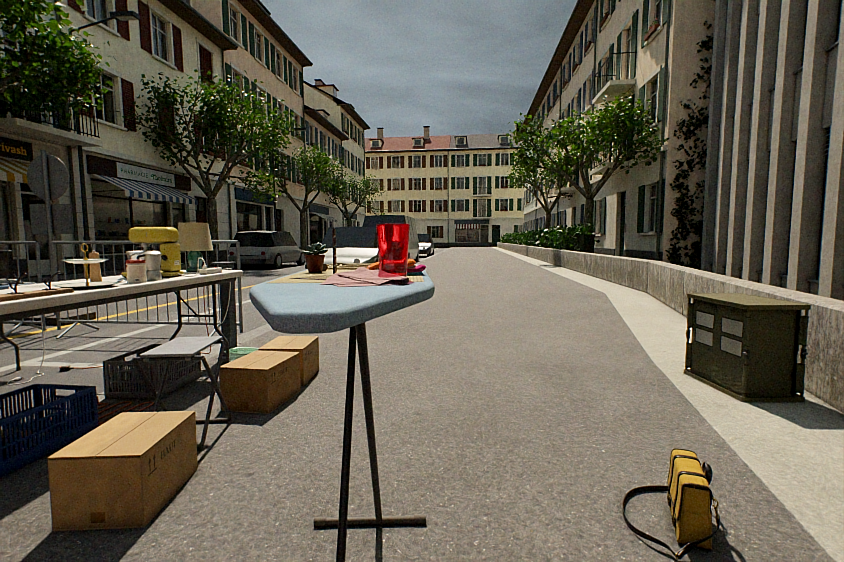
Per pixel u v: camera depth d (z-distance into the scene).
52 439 2.177
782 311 2.789
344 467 1.192
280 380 2.745
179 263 3.018
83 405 2.335
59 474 1.579
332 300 0.701
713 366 3.083
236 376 2.640
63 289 2.076
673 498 1.581
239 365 2.684
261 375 2.608
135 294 2.518
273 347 3.125
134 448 1.630
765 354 2.809
